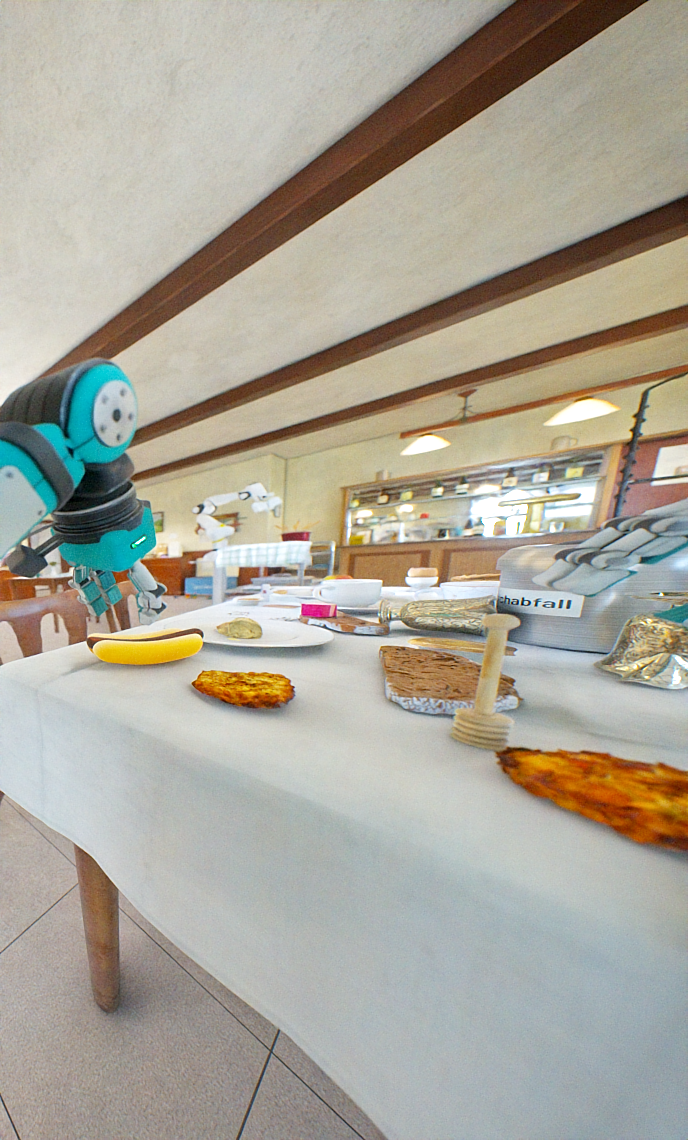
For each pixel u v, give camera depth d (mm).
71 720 311
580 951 112
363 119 1030
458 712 206
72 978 546
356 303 1820
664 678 256
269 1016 204
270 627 499
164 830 242
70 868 742
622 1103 107
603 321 2131
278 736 226
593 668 299
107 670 385
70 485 182
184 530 5698
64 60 867
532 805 155
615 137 1124
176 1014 494
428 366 2540
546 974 117
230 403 2711
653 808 133
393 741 211
